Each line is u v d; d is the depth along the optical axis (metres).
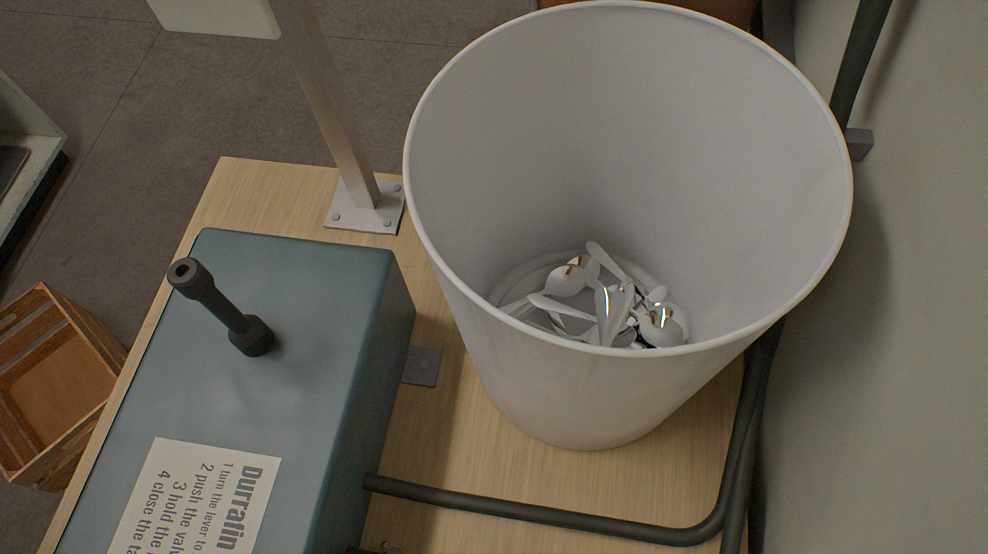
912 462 0.339
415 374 0.604
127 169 1.909
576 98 0.478
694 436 0.567
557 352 0.309
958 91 0.340
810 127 0.373
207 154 1.922
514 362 0.363
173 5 0.378
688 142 0.481
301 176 0.730
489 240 0.575
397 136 1.918
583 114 0.493
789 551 0.487
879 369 0.386
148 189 1.869
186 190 1.860
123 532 0.428
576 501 0.546
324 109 0.555
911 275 0.363
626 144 0.516
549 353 0.315
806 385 0.494
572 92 0.472
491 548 0.531
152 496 0.438
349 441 0.469
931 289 0.342
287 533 0.423
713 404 0.580
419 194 0.389
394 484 0.525
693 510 0.537
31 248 1.789
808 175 0.381
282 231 0.695
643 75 0.453
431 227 0.424
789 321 0.549
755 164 0.435
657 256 0.612
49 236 1.805
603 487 0.550
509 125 0.478
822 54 0.550
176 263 0.388
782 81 0.383
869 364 0.399
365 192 0.667
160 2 0.378
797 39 0.623
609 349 0.292
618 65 0.450
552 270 0.649
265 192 0.722
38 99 2.070
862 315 0.417
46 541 0.552
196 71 2.095
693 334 0.594
